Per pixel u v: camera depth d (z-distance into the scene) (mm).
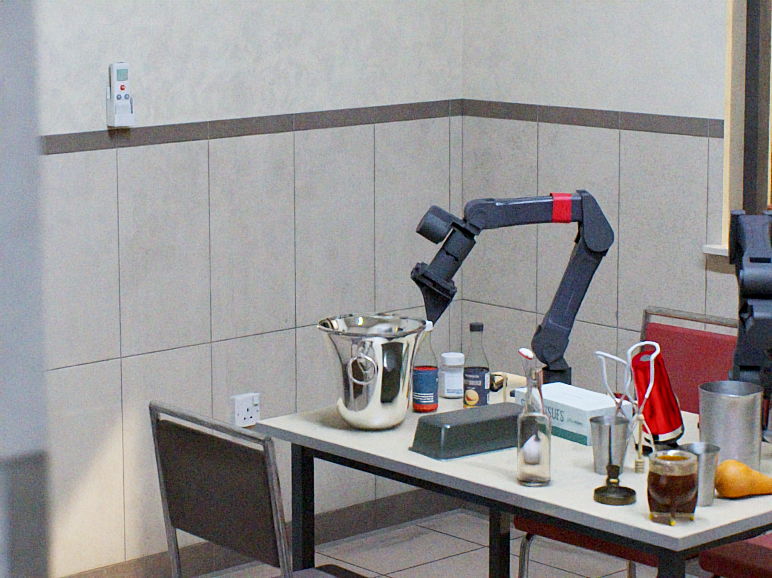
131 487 5554
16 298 1091
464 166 6204
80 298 5390
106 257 5429
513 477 3895
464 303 6259
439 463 4002
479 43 6109
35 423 1106
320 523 5995
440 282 4450
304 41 5781
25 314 1095
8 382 1092
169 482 4010
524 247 6047
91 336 5424
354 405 4233
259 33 5677
